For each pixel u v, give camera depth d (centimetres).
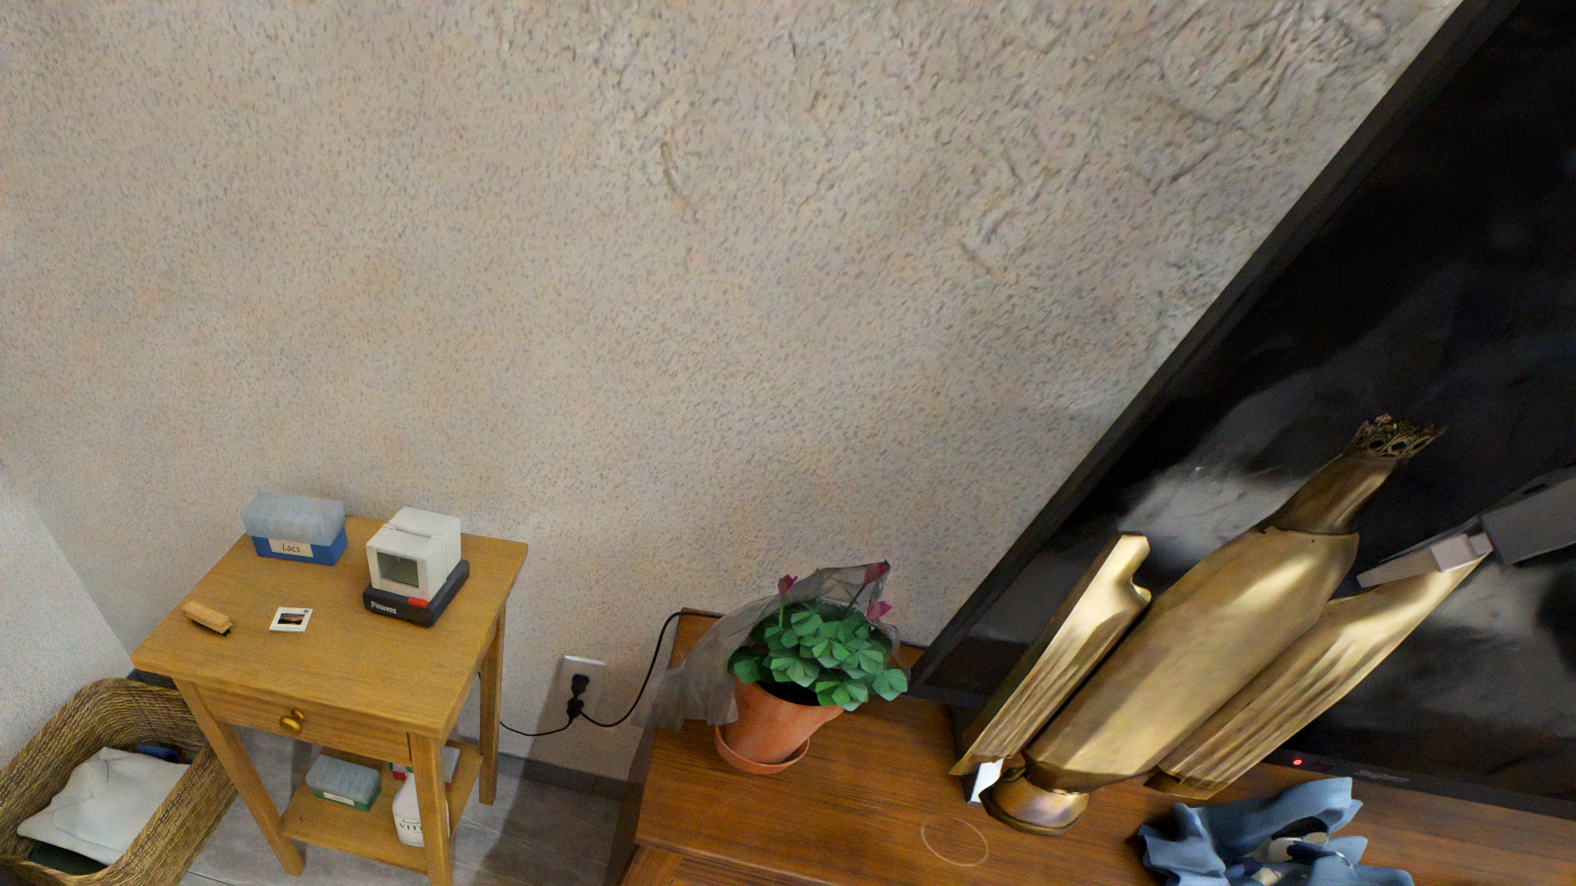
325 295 72.5
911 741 73.2
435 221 63.7
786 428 68.7
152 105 63.3
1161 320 53.4
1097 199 49.3
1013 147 48.5
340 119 59.6
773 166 53.3
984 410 62.1
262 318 76.8
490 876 124.9
